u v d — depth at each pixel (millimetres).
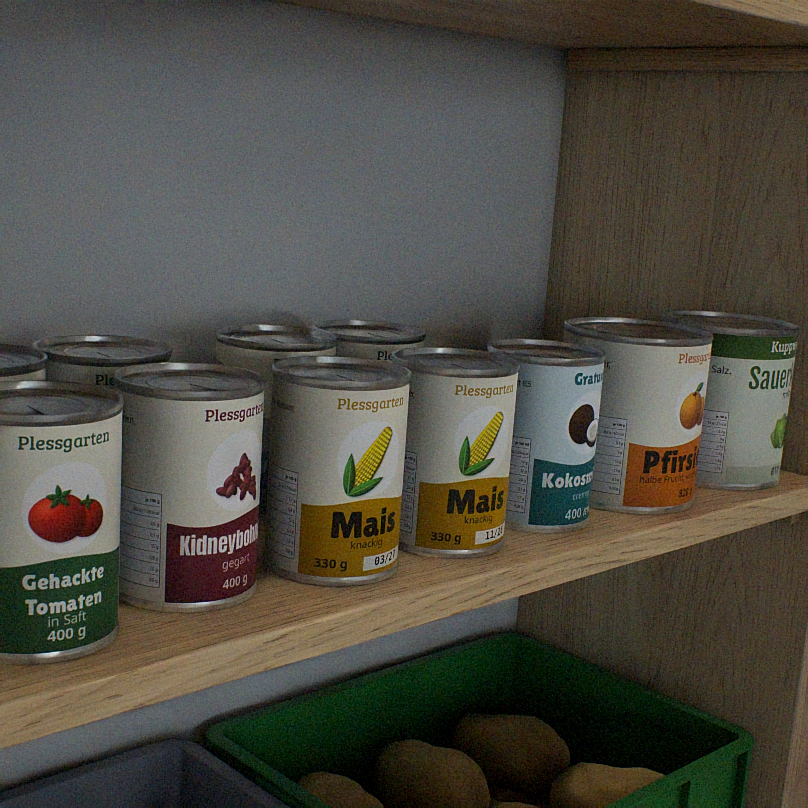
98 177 802
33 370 621
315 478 639
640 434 810
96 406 550
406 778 985
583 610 1134
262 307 913
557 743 1053
